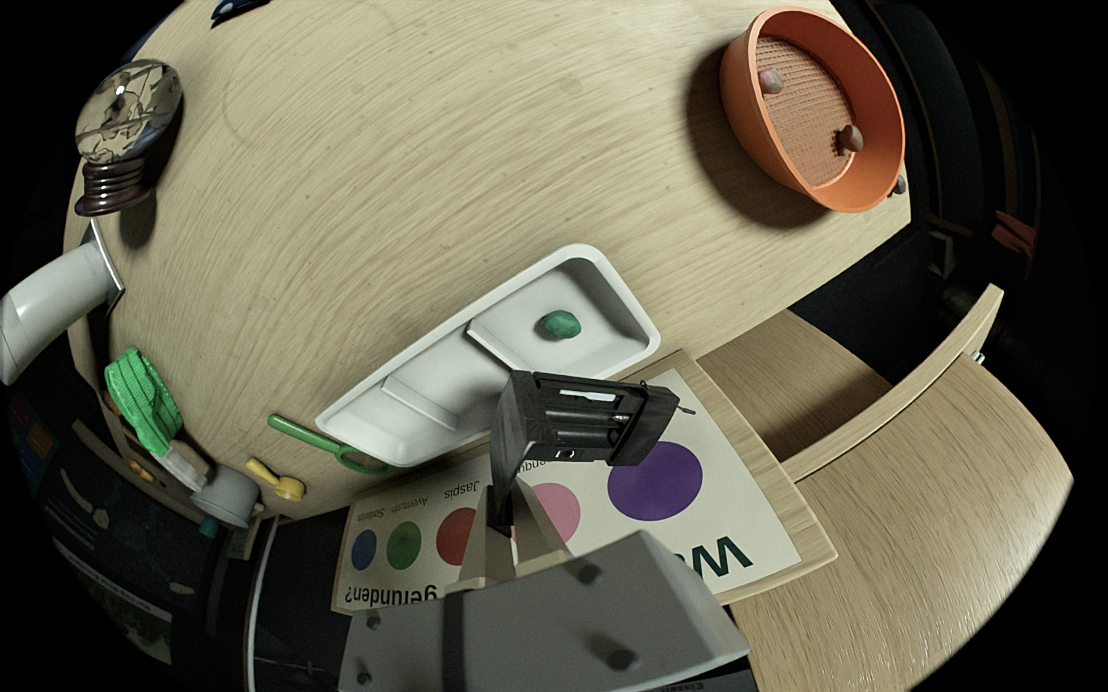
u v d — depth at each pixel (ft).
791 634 0.275
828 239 0.691
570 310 0.756
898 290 3.924
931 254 3.390
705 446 0.622
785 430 0.805
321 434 0.977
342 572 0.874
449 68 0.372
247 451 1.034
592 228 0.637
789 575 0.309
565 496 0.726
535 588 0.191
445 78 0.386
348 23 0.232
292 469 1.142
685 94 0.439
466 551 0.341
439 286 0.682
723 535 0.447
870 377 0.704
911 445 0.417
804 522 0.370
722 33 0.312
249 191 0.439
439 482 1.037
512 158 0.520
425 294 0.689
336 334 0.721
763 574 0.339
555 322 0.707
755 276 0.758
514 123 0.472
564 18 0.309
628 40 0.350
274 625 0.890
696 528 0.490
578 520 0.650
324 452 1.056
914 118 1.528
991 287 0.350
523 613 0.168
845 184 0.529
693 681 2.764
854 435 0.556
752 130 0.421
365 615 0.199
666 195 0.598
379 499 1.157
